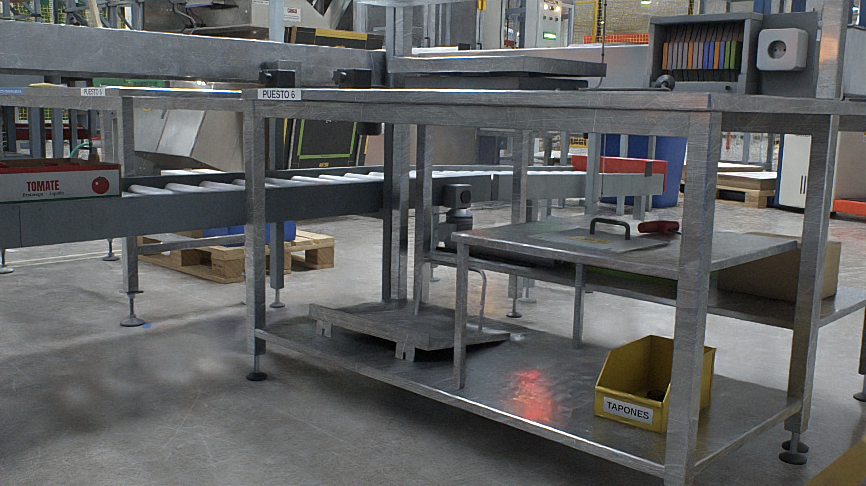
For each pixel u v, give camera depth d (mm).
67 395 2212
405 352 2152
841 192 6355
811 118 1802
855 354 2772
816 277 1824
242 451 1888
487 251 2654
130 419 2059
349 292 3498
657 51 1973
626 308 3337
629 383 1846
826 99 1742
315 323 2411
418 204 2733
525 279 3387
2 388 2251
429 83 1880
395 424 2071
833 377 2524
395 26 2625
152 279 3652
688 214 1419
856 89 1956
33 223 1976
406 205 2708
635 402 1680
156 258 4014
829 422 2154
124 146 2808
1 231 1927
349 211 2674
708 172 1392
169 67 2153
